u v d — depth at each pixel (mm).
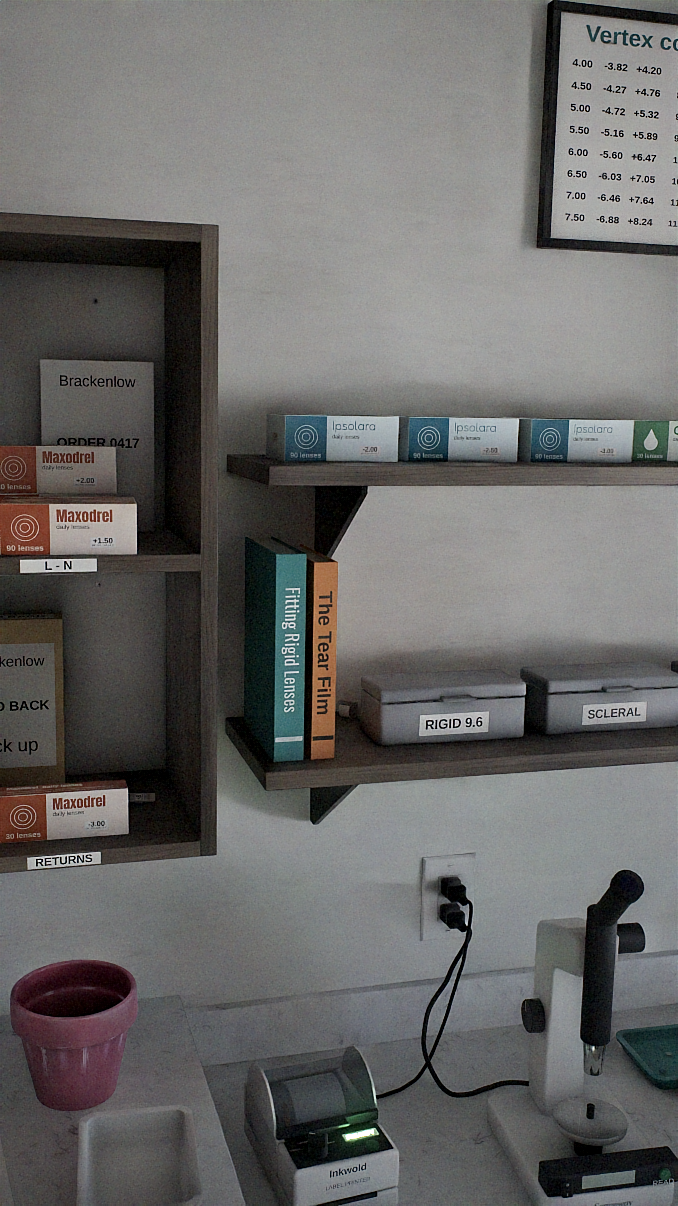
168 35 1407
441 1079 1598
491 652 1652
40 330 1413
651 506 1682
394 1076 1603
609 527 1670
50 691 1436
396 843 1661
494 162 1539
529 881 1729
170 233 1182
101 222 1163
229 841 1594
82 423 1397
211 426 1224
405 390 1557
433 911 1688
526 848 1718
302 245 1490
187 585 1333
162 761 1540
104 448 1333
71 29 1377
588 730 1520
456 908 1676
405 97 1494
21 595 1458
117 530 1223
